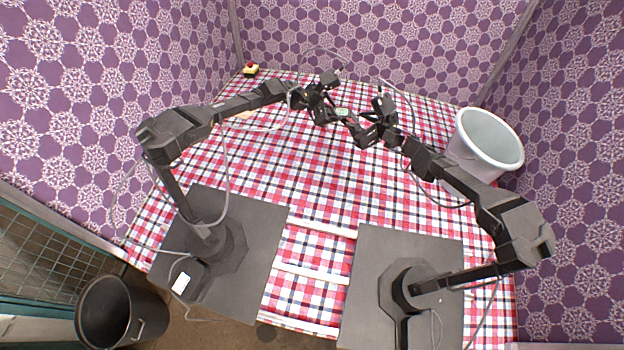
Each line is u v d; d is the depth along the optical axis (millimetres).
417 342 458
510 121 784
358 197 794
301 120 1009
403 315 538
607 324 260
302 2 907
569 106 472
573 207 430
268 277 609
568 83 473
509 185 748
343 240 705
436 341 495
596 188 366
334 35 1019
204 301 554
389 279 599
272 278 631
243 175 836
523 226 230
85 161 478
